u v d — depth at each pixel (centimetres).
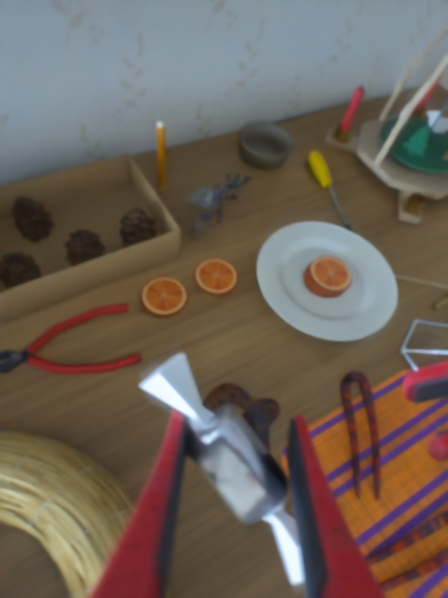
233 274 46.2
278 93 62.2
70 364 38.4
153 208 48.0
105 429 35.6
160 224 48.0
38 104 45.6
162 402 37.5
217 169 56.7
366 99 74.0
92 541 26.1
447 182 57.7
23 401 36.0
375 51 65.4
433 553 33.3
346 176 59.4
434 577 32.4
